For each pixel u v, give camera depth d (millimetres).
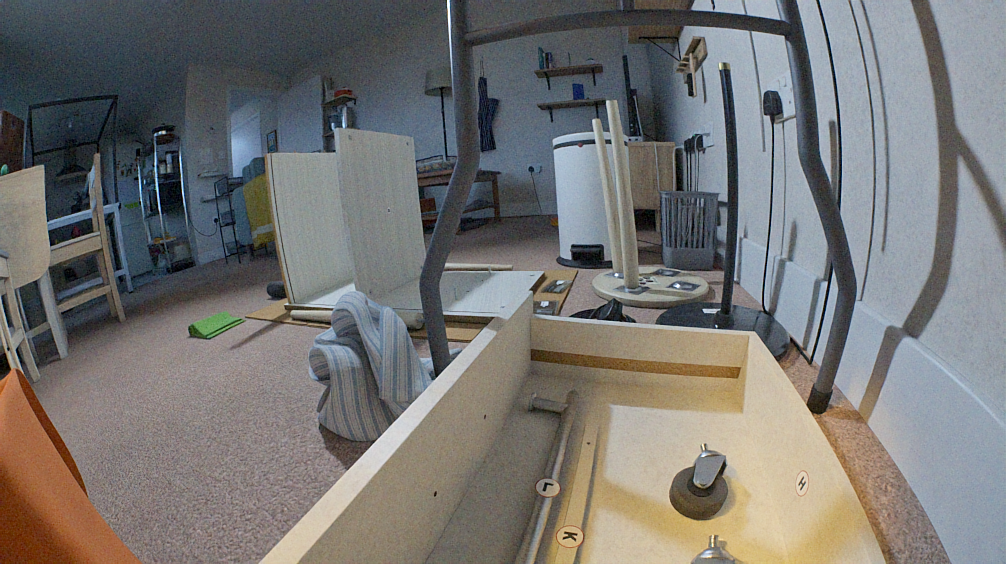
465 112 324
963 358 122
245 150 4097
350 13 2436
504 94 2935
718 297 730
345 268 1083
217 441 323
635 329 392
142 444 273
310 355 387
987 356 91
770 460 238
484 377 289
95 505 135
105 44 859
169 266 2341
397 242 933
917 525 107
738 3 526
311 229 927
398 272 943
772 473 227
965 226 121
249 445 328
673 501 224
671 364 391
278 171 782
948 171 133
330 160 974
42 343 584
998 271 82
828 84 314
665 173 1575
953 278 143
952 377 129
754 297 700
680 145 1582
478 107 3040
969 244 118
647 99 2478
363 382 377
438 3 2623
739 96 694
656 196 1624
